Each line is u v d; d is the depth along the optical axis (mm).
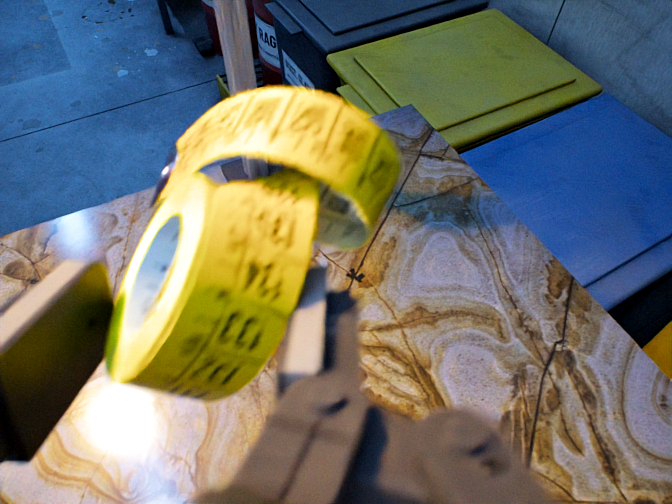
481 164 792
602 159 809
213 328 81
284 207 93
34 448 84
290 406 66
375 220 106
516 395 390
